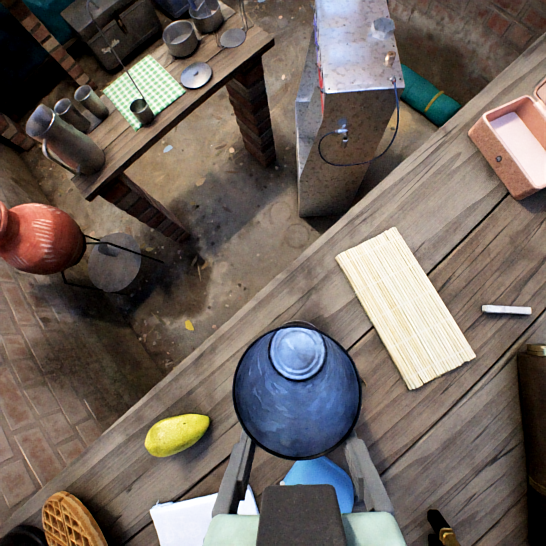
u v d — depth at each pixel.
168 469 0.357
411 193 0.381
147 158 1.643
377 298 0.354
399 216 0.377
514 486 0.298
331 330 0.362
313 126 0.997
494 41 1.033
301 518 0.076
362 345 0.354
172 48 0.793
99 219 1.614
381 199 0.385
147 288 1.489
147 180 1.616
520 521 0.290
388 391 0.340
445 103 1.318
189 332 1.414
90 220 1.619
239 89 1.015
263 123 1.186
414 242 0.368
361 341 0.355
